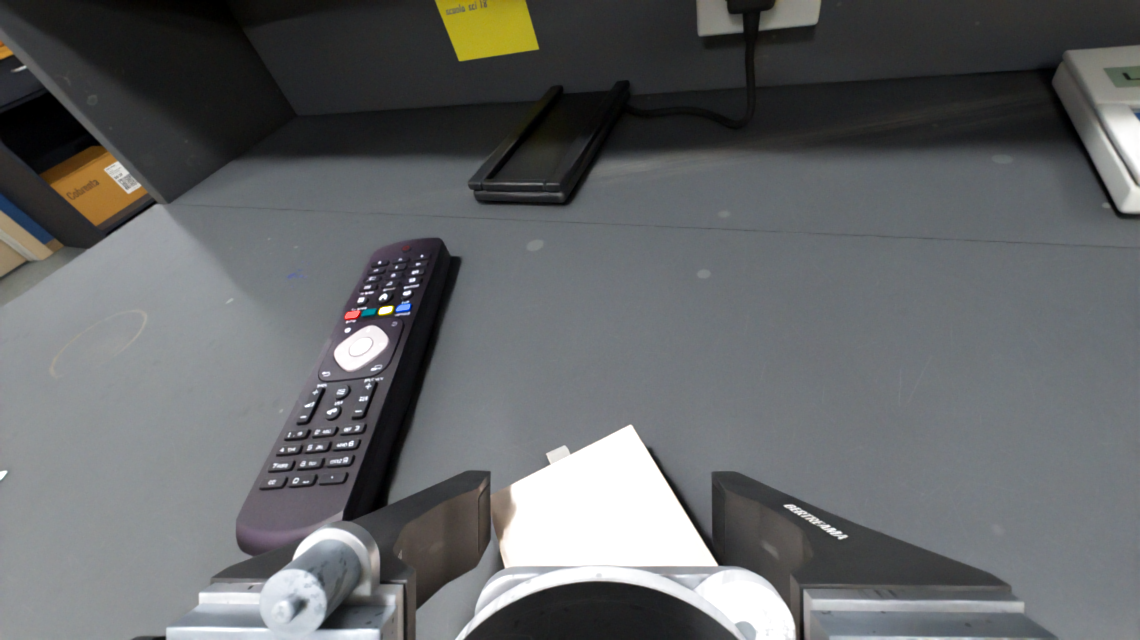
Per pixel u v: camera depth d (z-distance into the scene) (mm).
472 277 323
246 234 438
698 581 80
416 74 536
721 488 162
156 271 425
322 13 521
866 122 351
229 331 339
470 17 467
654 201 339
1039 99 327
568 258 316
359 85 574
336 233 404
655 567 83
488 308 298
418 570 135
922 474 182
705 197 330
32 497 270
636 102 456
